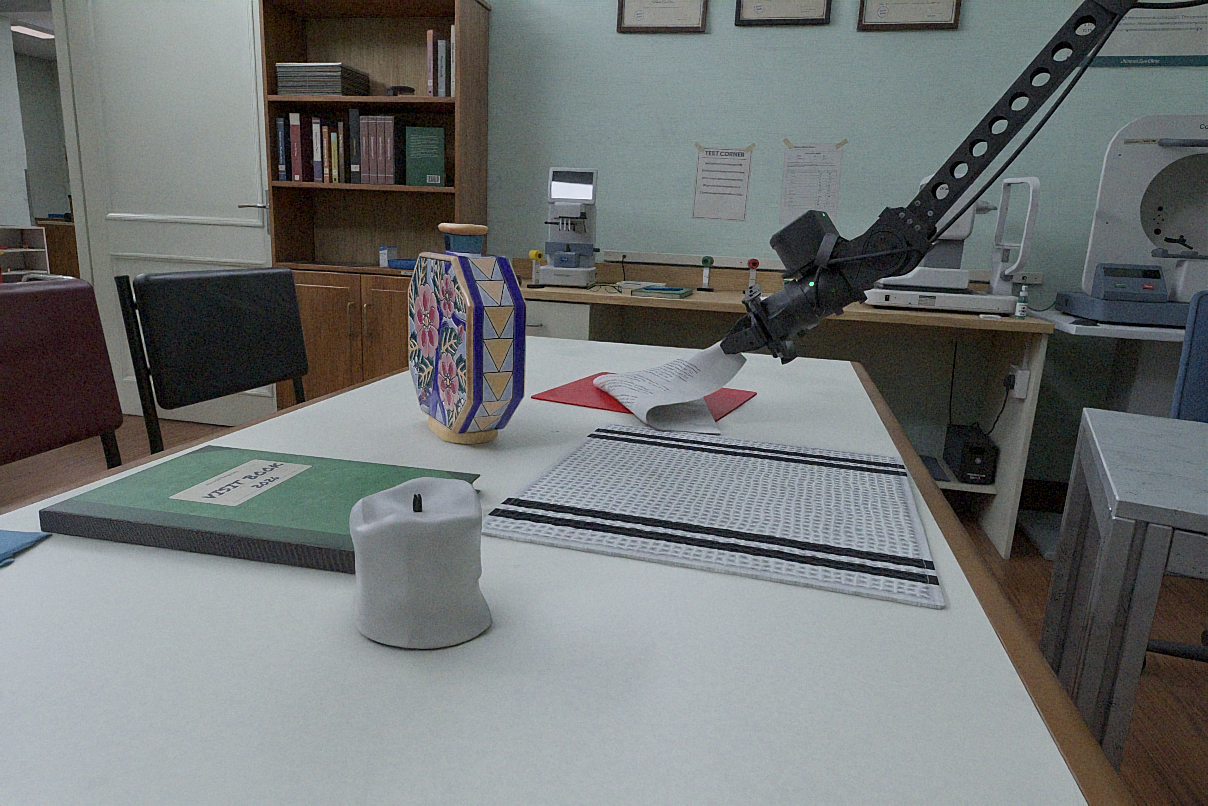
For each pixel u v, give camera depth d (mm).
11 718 335
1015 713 372
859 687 388
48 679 364
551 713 356
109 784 299
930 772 328
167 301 1377
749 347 925
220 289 1495
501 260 750
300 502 559
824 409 1016
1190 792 1408
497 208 3130
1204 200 2438
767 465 745
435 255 768
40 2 7068
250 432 788
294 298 1696
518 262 3117
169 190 3319
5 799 290
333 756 321
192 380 1423
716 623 445
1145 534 600
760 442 827
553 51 2949
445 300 752
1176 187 2463
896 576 512
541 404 970
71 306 1166
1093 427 838
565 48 2936
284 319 1663
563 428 860
